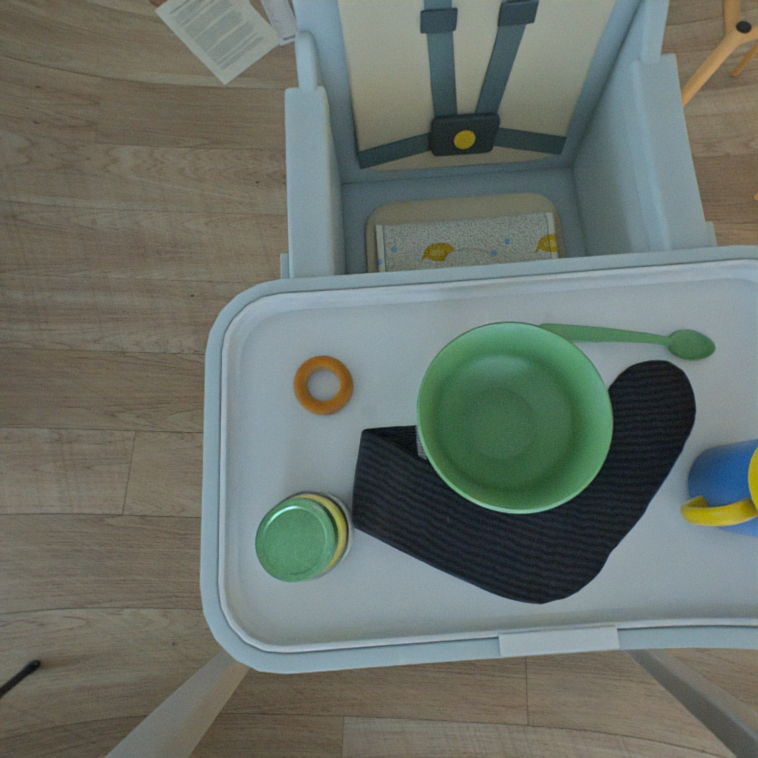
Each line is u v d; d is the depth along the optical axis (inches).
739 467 12.08
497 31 18.10
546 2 17.44
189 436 44.36
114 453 44.10
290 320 15.56
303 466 14.52
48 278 47.94
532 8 17.35
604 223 21.78
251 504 14.29
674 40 53.24
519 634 12.86
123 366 45.90
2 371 45.88
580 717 39.09
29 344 46.45
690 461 14.46
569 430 13.87
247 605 13.68
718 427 14.67
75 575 41.82
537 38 18.45
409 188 24.96
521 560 13.72
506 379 14.62
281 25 54.36
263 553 11.39
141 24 54.30
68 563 42.04
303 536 11.47
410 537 13.80
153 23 54.36
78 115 51.97
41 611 41.27
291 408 14.92
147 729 22.04
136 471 43.70
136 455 44.02
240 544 14.05
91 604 41.30
